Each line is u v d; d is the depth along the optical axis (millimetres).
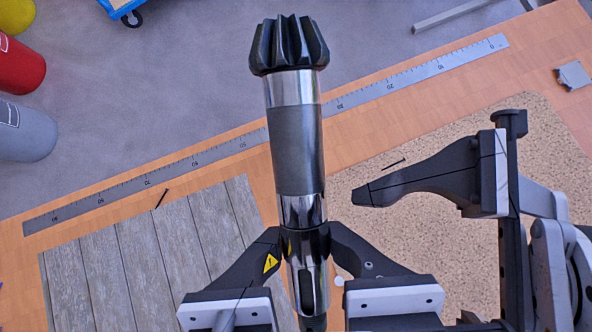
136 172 453
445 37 1345
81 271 431
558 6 428
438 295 101
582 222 365
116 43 1555
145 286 415
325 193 151
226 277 132
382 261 131
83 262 433
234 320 103
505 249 116
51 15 1647
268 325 108
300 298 166
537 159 386
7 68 1382
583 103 396
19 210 1422
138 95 1475
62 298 426
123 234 435
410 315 105
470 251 373
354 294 103
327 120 434
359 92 436
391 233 389
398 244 385
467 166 123
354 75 1360
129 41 1548
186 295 112
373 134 421
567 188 375
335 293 384
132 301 413
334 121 432
